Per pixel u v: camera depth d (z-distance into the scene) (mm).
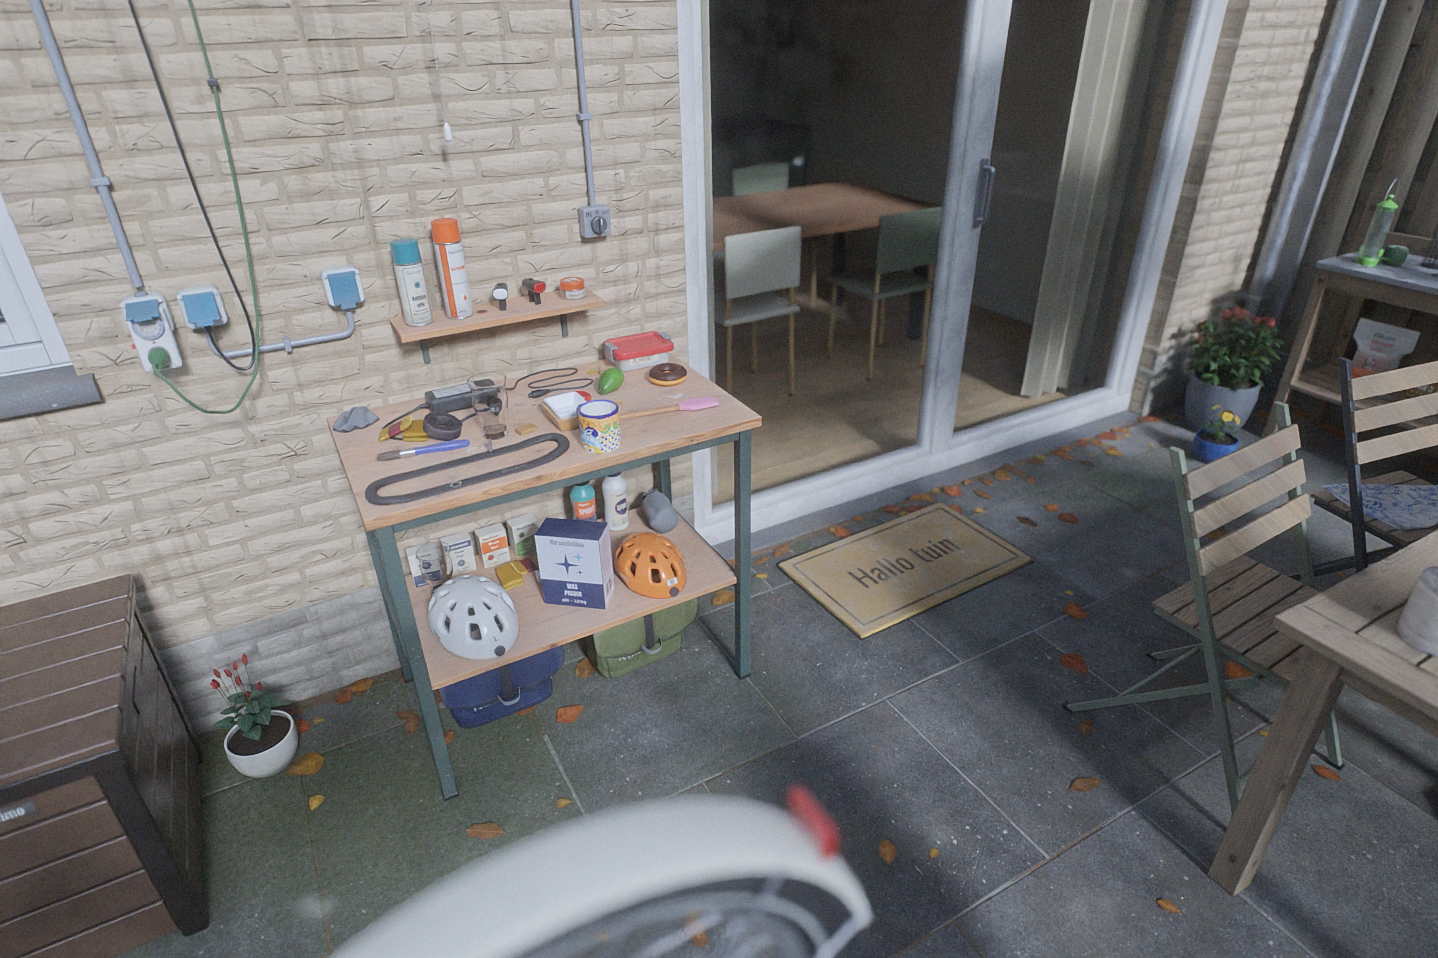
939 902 1876
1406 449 2354
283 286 1964
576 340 2385
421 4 1858
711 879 589
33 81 1603
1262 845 1809
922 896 1889
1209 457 3555
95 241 1753
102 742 1537
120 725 1593
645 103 2196
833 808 2098
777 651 2604
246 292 1932
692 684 2485
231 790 2173
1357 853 1968
